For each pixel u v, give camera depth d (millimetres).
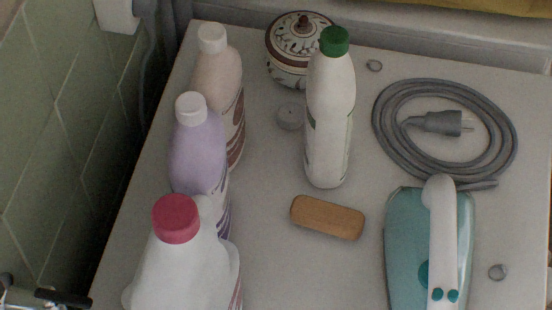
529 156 1159
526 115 1198
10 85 849
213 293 822
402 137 1176
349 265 1064
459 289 971
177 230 758
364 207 1112
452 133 1155
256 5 1325
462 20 1301
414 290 968
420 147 1167
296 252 1074
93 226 1180
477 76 1238
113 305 1032
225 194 998
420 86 1218
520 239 1086
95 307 1031
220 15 1360
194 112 877
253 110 1201
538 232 1092
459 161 1154
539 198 1121
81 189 1106
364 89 1224
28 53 877
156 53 1336
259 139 1173
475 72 1242
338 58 959
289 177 1138
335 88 972
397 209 1039
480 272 1060
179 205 773
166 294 792
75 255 1127
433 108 1205
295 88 1180
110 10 1033
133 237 1085
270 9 1325
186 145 906
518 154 1161
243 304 1034
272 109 1202
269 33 1169
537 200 1119
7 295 895
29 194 943
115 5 1024
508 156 1159
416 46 1325
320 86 976
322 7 1315
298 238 1086
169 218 765
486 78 1236
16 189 908
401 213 1028
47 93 943
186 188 925
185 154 908
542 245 1081
